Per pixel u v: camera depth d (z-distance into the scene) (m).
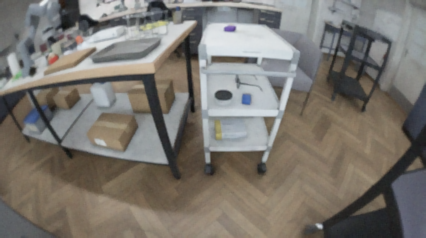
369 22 2.386
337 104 1.864
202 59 0.634
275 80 1.468
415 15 1.053
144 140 1.093
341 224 0.643
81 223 0.718
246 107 0.839
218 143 1.020
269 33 0.882
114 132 0.974
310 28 3.330
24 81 0.540
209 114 0.823
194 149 1.314
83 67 0.529
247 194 1.032
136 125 1.157
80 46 0.829
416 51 1.344
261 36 0.801
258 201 0.991
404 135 1.396
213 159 1.247
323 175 1.113
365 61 1.420
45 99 1.190
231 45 0.642
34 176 0.846
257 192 1.042
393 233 0.227
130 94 1.194
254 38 0.755
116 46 0.689
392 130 1.483
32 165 0.925
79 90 2.036
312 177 1.108
